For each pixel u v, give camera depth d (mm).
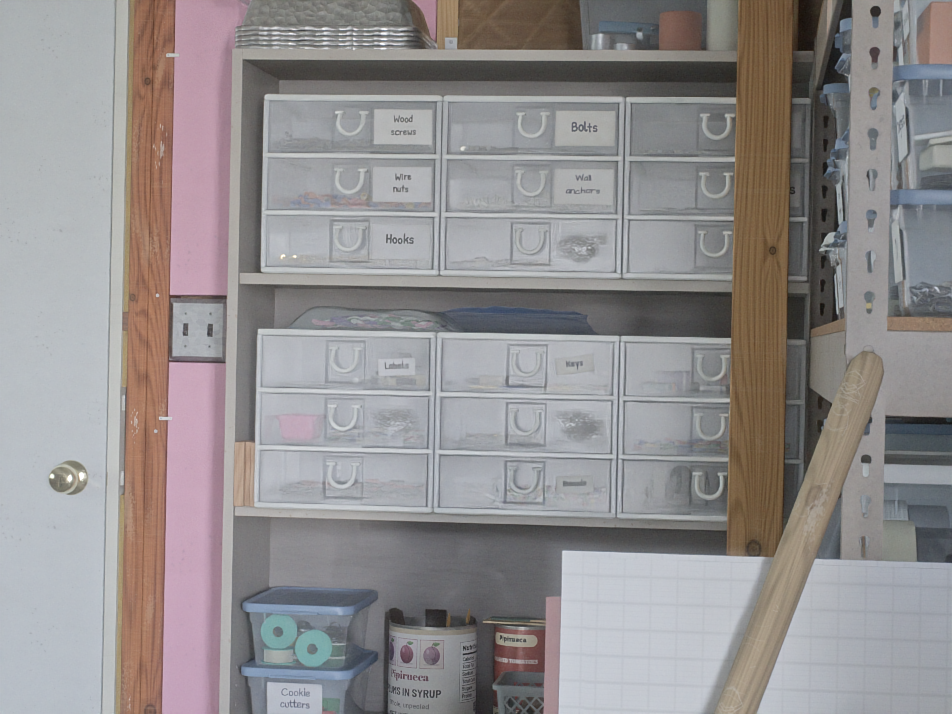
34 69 4096
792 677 2095
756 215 3558
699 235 3922
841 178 3357
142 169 4071
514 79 3943
